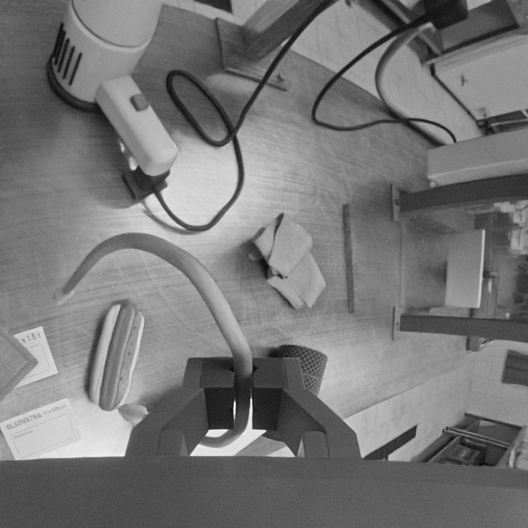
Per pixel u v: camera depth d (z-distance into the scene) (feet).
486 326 1.659
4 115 0.562
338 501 0.182
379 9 2.460
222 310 0.251
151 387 1.312
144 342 1.210
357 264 1.684
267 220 1.249
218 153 0.982
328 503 0.182
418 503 0.179
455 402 10.415
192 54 0.702
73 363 1.086
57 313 0.975
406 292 2.085
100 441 1.278
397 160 1.484
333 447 0.232
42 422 1.099
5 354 0.922
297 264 1.278
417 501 0.180
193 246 1.134
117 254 0.994
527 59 2.395
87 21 0.359
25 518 0.186
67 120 0.665
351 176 1.368
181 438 0.242
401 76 3.429
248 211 1.181
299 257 1.255
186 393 0.271
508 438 10.644
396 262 1.884
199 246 1.147
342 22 2.431
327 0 0.415
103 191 0.855
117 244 0.289
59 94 0.593
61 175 0.757
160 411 0.259
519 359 8.949
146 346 1.222
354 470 0.193
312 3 0.505
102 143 0.763
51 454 1.176
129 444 0.241
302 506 0.182
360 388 2.188
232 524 0.178
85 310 1.026
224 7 1.818
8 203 0.717
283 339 1.610
